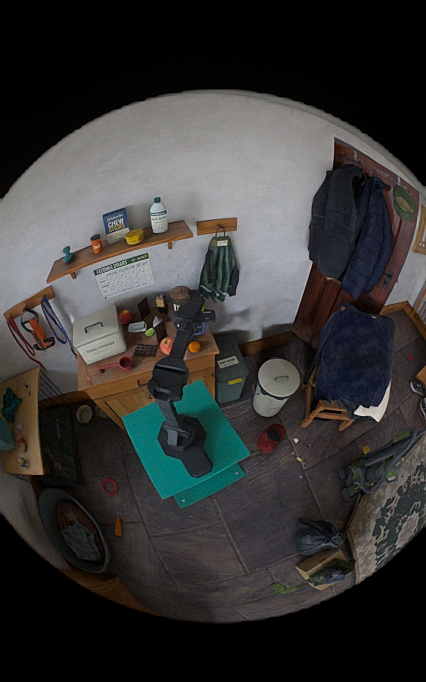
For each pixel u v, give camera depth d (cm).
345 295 158.6
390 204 78.4
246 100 36.3
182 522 134.5
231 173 83.1
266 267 141.6
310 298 190.5
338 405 140.1
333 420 180.5
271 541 124.1
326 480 150.9
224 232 105.7
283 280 155.8
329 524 110.4
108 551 103.9
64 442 155.1
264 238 122.4
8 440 86.7
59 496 122.5
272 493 148.3
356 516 122.5
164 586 92.5
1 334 94.9
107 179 65.4
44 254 79.0
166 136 56.0
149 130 49.4
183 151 66.4
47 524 93.8
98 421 176.2
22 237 62.4
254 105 41.1
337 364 123.9
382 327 119.5
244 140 66.3
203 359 123.0
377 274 105.3
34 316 98.3
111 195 73.5
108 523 126.2
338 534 98.9
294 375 153.5
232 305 160.5
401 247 93.2
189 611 66.9
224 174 82.9
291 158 78.2
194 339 122.0
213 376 140.6
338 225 88.9
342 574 60.9
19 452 93.2
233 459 94.3
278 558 113.3
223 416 105.6
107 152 52.0
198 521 135.6
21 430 102.7
